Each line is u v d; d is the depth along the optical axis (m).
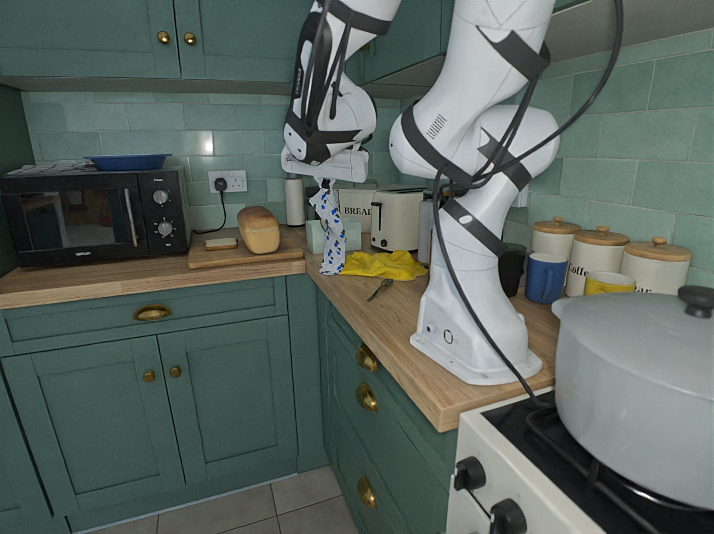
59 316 1.024
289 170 0.915
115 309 1.071
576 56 0.918
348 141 0.695
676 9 0.582
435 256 0.640
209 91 1.454
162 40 1.109
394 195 1.173
